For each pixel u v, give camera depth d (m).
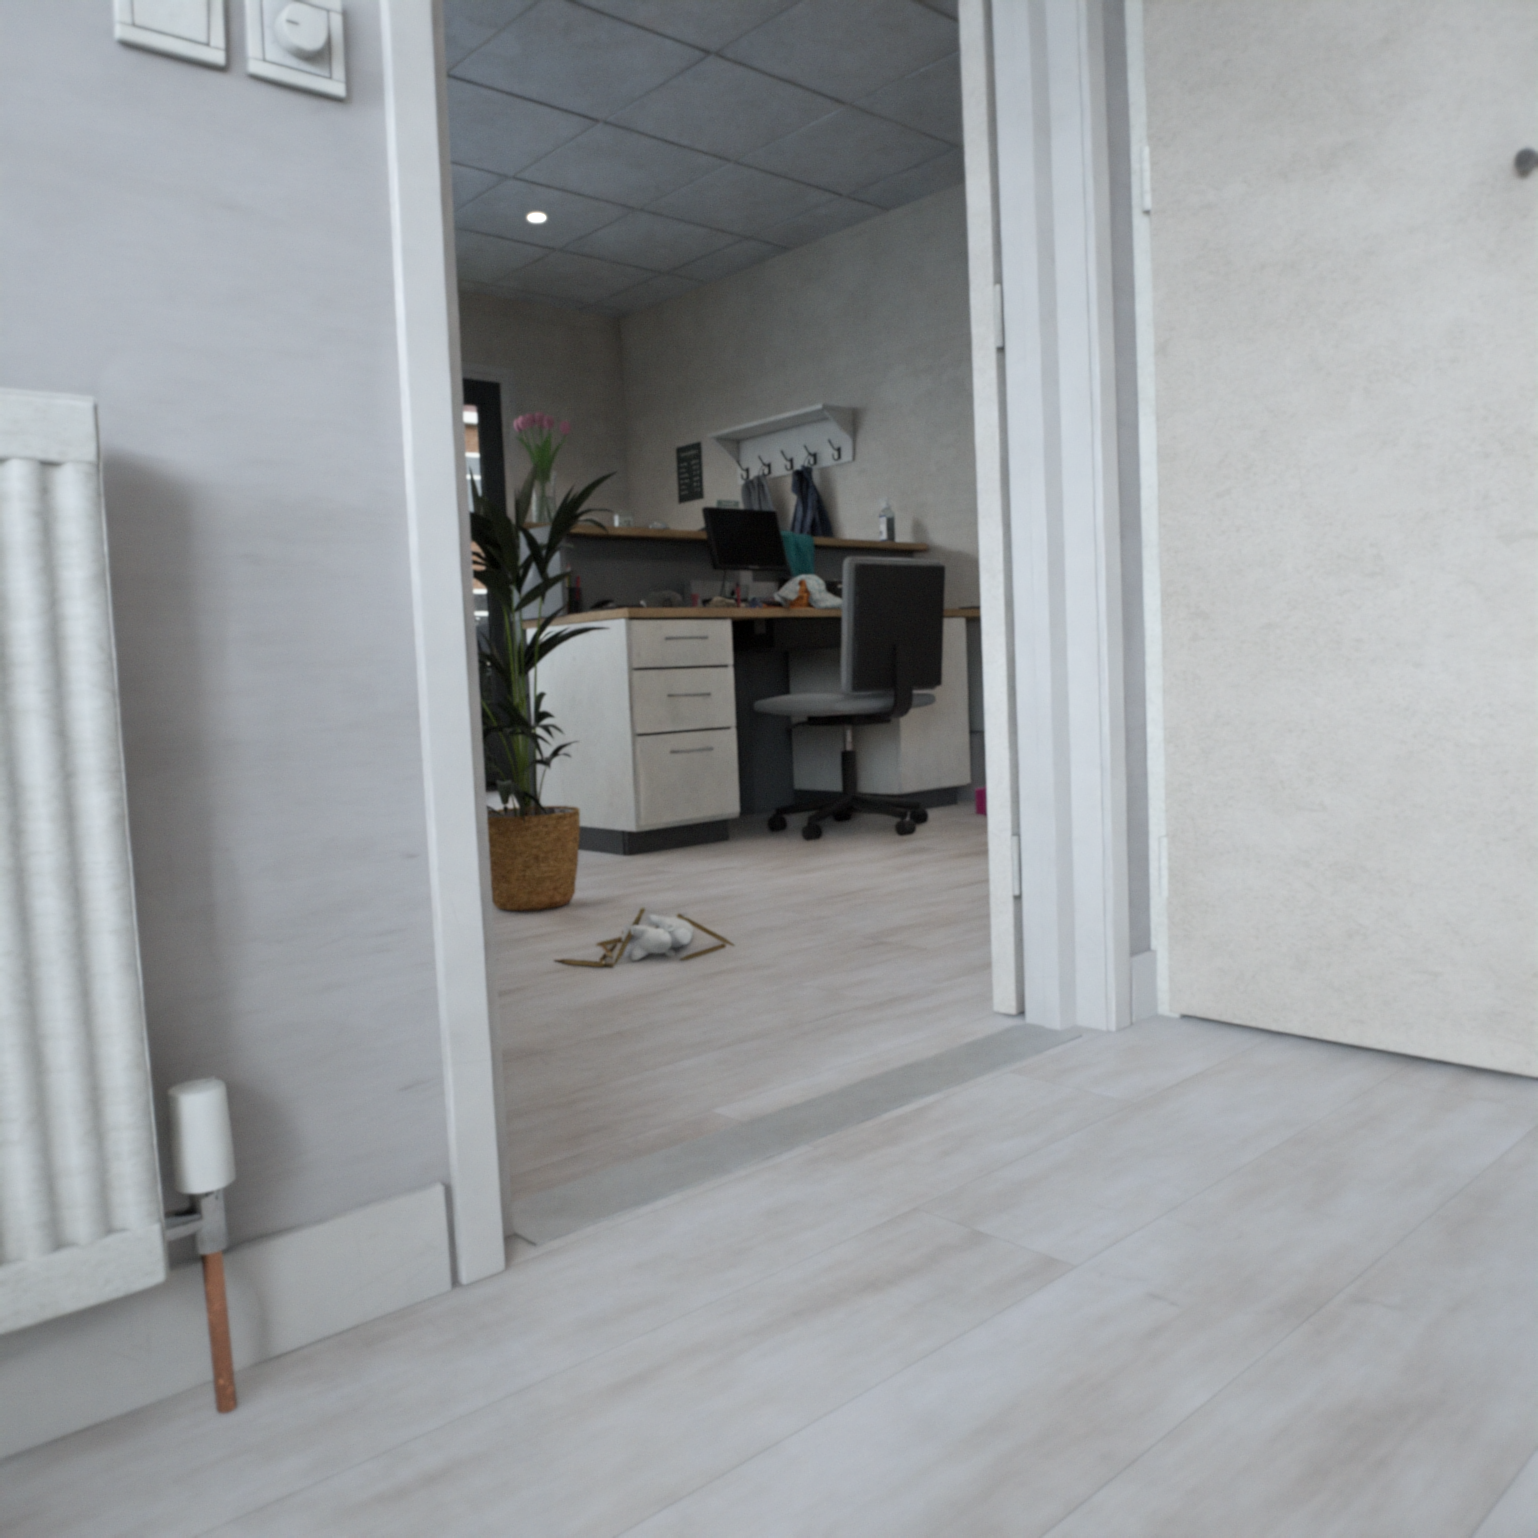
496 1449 0.897
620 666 3.893
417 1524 0.817
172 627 0.978
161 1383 0.973
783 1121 1.537
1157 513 1.864
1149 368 1.853
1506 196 1.470
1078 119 1.766
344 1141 1.082
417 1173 1.129
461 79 4.161
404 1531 0.810
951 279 5.339
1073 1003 1.889
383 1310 1.097
